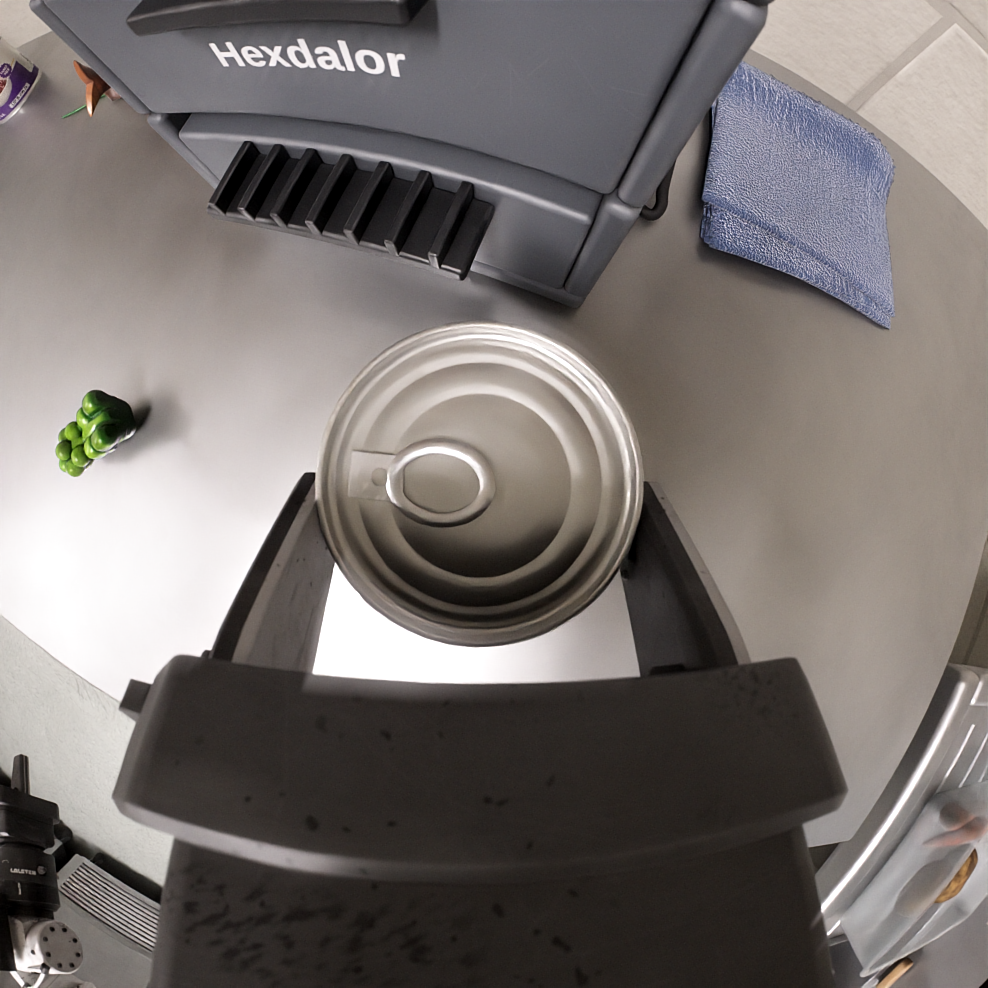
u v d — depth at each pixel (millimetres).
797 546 214
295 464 207
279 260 200
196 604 211
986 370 209
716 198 188
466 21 57
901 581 217
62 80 179
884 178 180
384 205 127
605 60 59
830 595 216
